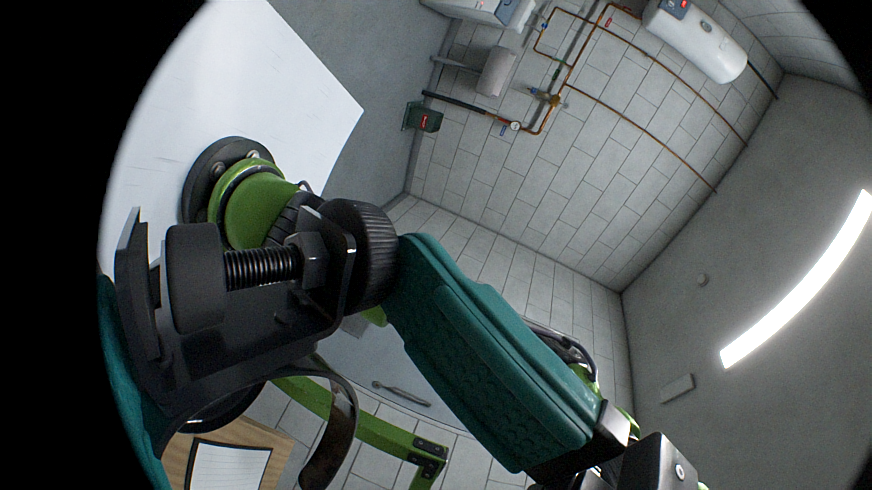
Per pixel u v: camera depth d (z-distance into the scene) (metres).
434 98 1.731
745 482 0.531
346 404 0.077
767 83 0.746
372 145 1.469
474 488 0.987
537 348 0.057
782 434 0.491
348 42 0.673
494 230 2.522
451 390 0.061
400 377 1.260
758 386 0.787
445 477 0.981
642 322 2.118
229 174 0.142
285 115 0.235
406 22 0.888
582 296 2.388
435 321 0.061
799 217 0.741
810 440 0.301
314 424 0.874
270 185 0.180
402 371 1.288
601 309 2.373
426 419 1.161
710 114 1.260
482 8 0.834
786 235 0.848
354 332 1.304
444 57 1.466
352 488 0.755
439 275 0.058
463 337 0.054
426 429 1.122
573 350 0.279
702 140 1.432
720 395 1.020
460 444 1.133
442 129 1.918
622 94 1.426
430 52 1.341
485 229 2.503
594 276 2.625
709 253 1.565
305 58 0.193
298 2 0.256
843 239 0.373
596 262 2.503
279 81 0.180
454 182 2.252
